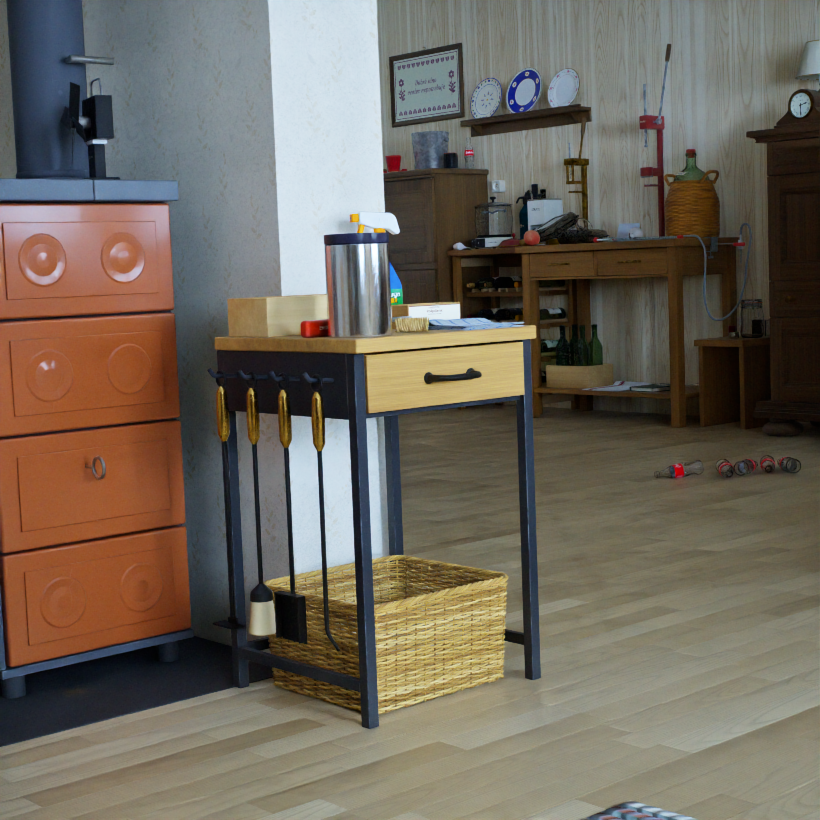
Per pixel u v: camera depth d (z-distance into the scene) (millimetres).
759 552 3946
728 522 4408
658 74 7399
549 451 6232
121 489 2917
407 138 8806
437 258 8120
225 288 3060
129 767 2405
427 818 2132
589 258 7221
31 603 2801
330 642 2683
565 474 5538
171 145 3160
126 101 3275
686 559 3891
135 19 3219
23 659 2799
